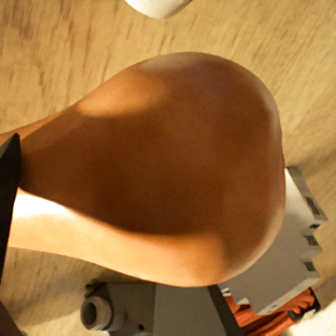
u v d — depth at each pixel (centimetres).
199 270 13.4
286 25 24.9
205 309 16.8
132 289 41.6
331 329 65.4
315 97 30.8
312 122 33.0
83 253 14.8
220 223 12.8
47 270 35.6
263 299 36.3
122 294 40.5
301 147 35.1
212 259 13.2
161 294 18.3
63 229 14.4
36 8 19.2
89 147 13.3
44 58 21.1
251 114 13.1
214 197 12.5
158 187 12.5
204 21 22.8
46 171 14.1
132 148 12.6
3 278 34.3
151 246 13.1
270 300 35.9
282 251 35.8
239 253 13.4
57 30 20.3
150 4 17.0
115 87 13.8
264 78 27.6
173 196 12.5
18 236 15.4
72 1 19.5
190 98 12.7
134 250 13.4
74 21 20.3
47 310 40.9
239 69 14.0
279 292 35.5
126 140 12.7
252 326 64.4
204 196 12.5
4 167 13.2
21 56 20.6
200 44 23.8
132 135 12.6
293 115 31.5
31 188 14.4
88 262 36.9
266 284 36.3
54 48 20.9
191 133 12.4
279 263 35.8
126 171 12.6
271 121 13.6
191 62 13.6
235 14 23.1
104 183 13.0
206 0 21.9
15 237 15.5
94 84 23.3
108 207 13.1
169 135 12.4
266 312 37.1
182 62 13.6
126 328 39.5
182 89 12.8
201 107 12.6
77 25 20.5
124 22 21.2
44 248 15.6
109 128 13.1
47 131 14.7
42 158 14.3
